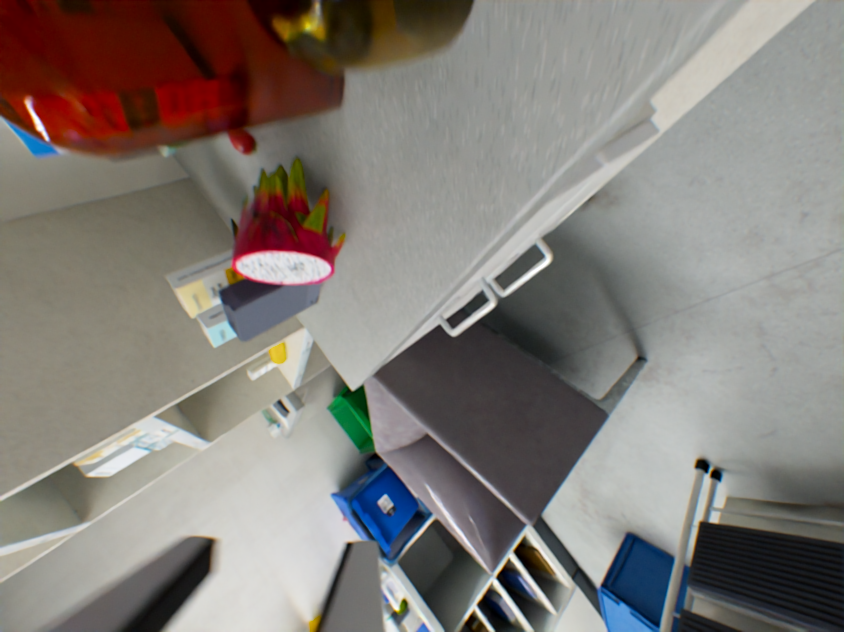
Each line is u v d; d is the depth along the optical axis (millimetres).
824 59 717
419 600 1923
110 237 724
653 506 1639
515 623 2302
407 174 273
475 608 2067
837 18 690
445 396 1125
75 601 1944
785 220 853
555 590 2385
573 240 1246
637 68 147
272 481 2412
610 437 1606
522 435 1049
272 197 327
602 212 1128
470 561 2432
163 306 714
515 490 949
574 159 182
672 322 1150
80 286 678
